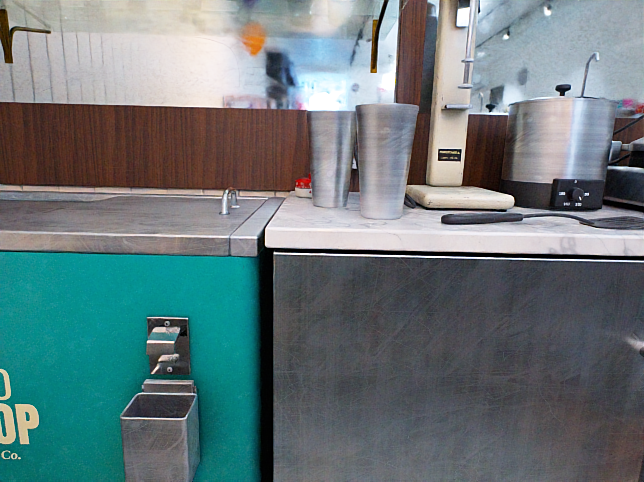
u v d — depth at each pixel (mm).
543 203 857
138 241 609
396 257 607
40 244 610
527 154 867
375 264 609
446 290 618
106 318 633
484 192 843
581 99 802
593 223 673
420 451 672
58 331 637
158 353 602
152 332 619
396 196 676
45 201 1074
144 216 771
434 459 675
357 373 644
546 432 666
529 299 621
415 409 657
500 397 654
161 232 619
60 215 759
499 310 624
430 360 640
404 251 630
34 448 678
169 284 623
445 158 935
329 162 784
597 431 666
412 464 677
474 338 633
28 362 647
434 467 679
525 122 864
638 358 641
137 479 597
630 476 683
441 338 633
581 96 825
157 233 612
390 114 635
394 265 610
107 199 996
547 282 616
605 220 694
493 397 653
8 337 639
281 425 662
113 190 1133
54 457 681
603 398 655
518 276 614
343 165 792
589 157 827
